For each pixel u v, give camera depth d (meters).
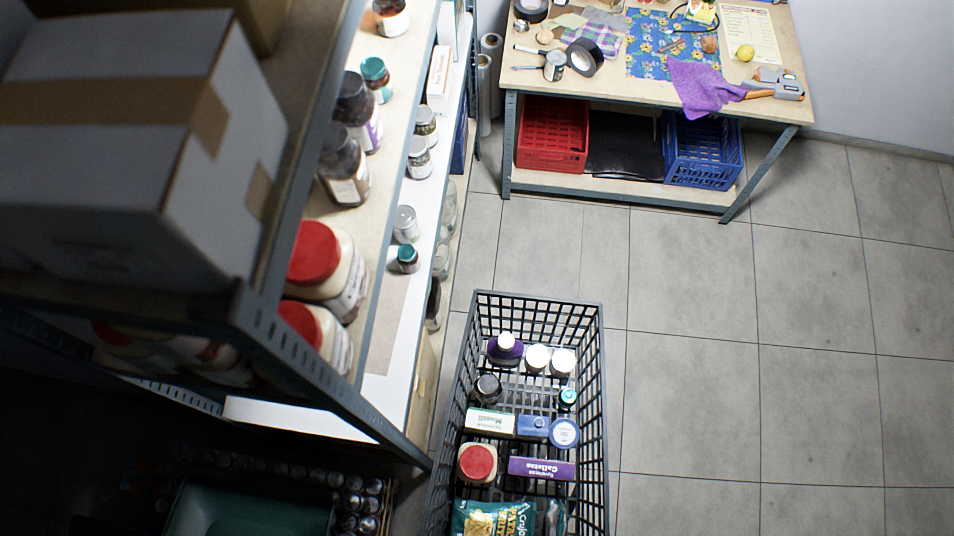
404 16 1.183
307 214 1.056
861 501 2.198
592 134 2.729
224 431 2.372
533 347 1.847
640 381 2.434
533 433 1.670
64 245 0.454
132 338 0.675
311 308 0.842
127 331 0.658
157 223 0.395
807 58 2.411
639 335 2.513
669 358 2.470
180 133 0.406
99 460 2.316
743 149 2.885
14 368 2.399
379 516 1.899
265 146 0.550
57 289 0.541
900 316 2.516
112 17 0.458
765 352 2.469
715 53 2.034
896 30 2.148
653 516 2.218
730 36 2.069
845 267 2.620
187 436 2.362
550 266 2.646
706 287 2.594
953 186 2.797
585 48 1.876
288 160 0.594
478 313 1.820
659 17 2.104
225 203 0.482
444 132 1.826
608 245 2.683
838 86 2.527
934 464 2.238
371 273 1.009
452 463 1.760
